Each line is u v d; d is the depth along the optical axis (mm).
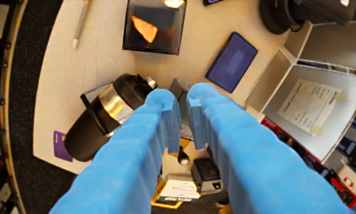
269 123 991
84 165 349
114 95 226
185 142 350
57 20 214
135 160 67
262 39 295
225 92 332
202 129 119
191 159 394
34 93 982
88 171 58
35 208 1548
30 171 1268
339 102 173
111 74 276
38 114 275
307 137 210
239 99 346
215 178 332
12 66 847
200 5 251
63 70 253
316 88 230
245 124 80
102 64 265
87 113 232
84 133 228
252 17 273
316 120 205
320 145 179
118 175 55
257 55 309
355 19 162
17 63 852
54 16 803
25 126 1067
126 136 88
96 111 226
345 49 185
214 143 91
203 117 116
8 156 1128
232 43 279
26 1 687
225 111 102
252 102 356
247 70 320
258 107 366
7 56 798
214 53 293
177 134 127
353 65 164
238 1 256
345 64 182
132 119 112
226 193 1923
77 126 233
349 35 176
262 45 301
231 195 60
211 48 288
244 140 66
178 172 407
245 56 294
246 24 277
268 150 54
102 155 70
